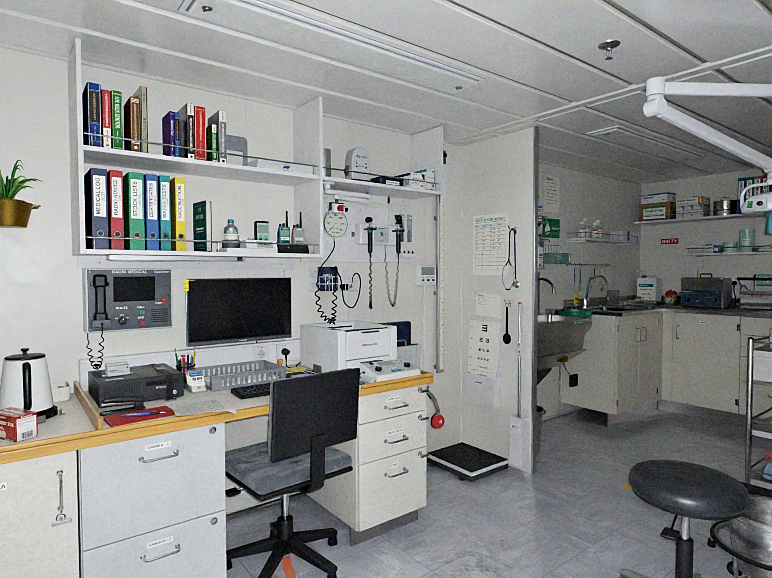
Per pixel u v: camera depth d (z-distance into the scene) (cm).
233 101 249.2
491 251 327.5
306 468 196.7
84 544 156.2
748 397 244.3
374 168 303.0
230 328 233.2
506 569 208.6
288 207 268.9
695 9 165.8
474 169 338.1
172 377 198.7
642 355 415.8
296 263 272.7
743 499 156.3
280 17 166.9
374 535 233.9
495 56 201.9
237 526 244.2
